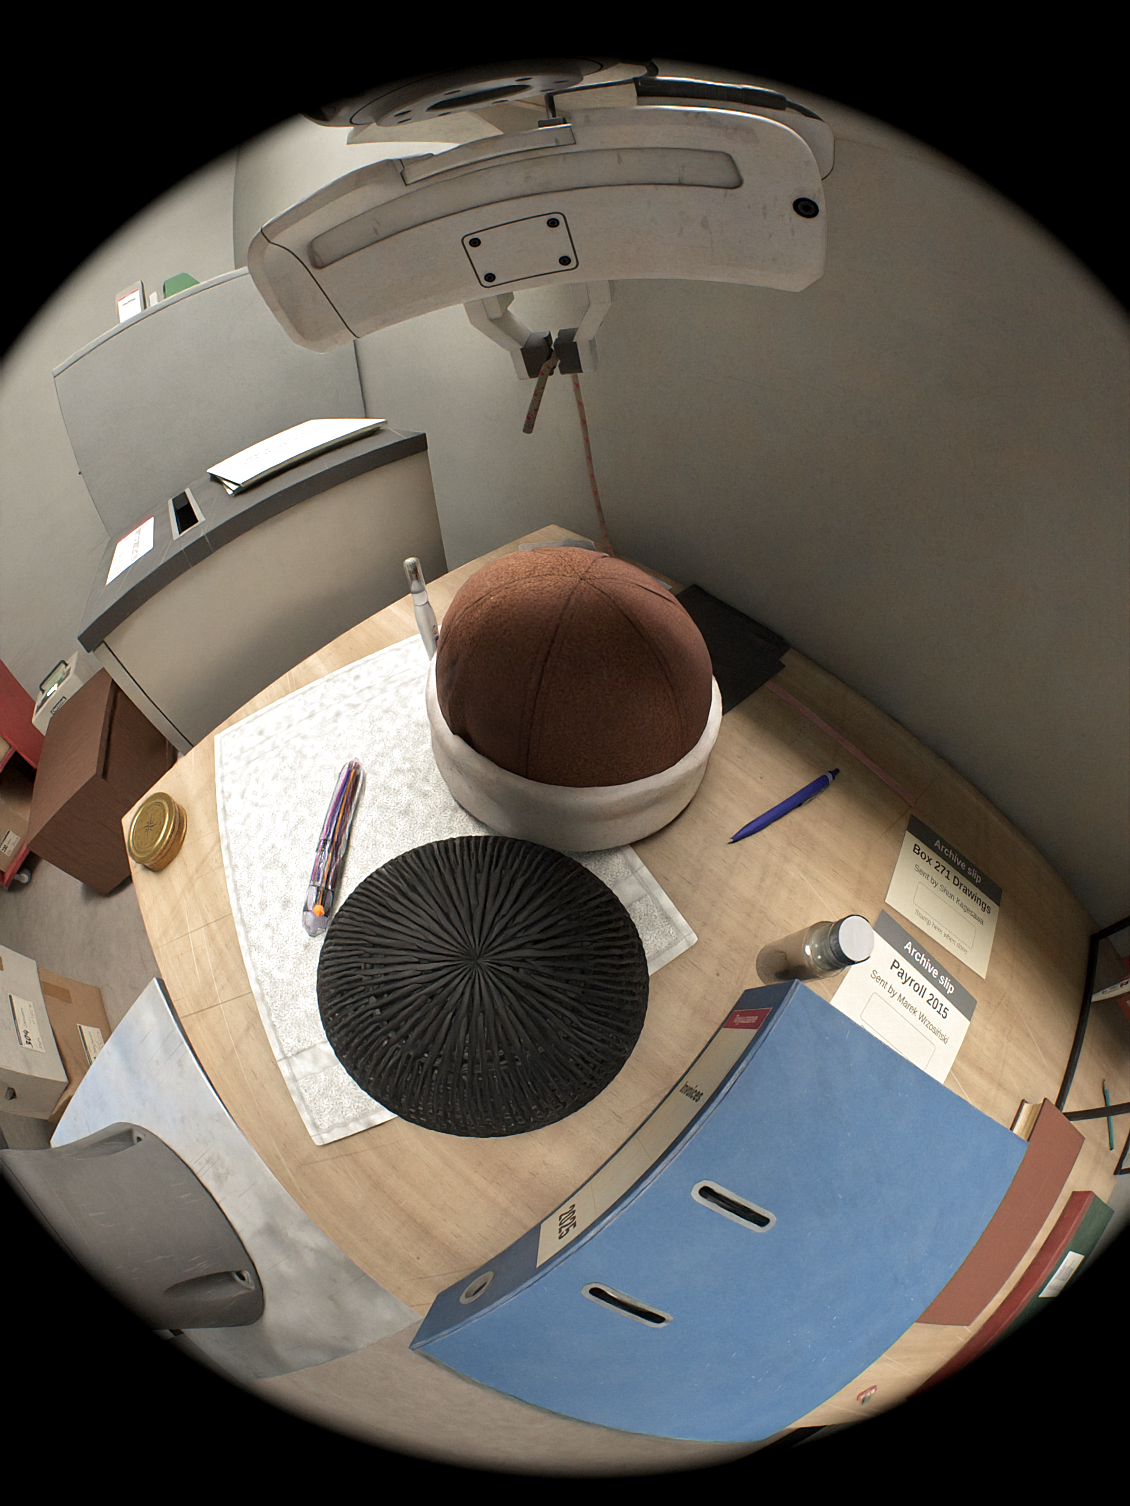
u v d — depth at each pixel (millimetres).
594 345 120
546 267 74
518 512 631
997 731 314
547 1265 108
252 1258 104
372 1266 125
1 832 581
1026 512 180
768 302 205
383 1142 186
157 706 329
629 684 216
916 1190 111
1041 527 176
